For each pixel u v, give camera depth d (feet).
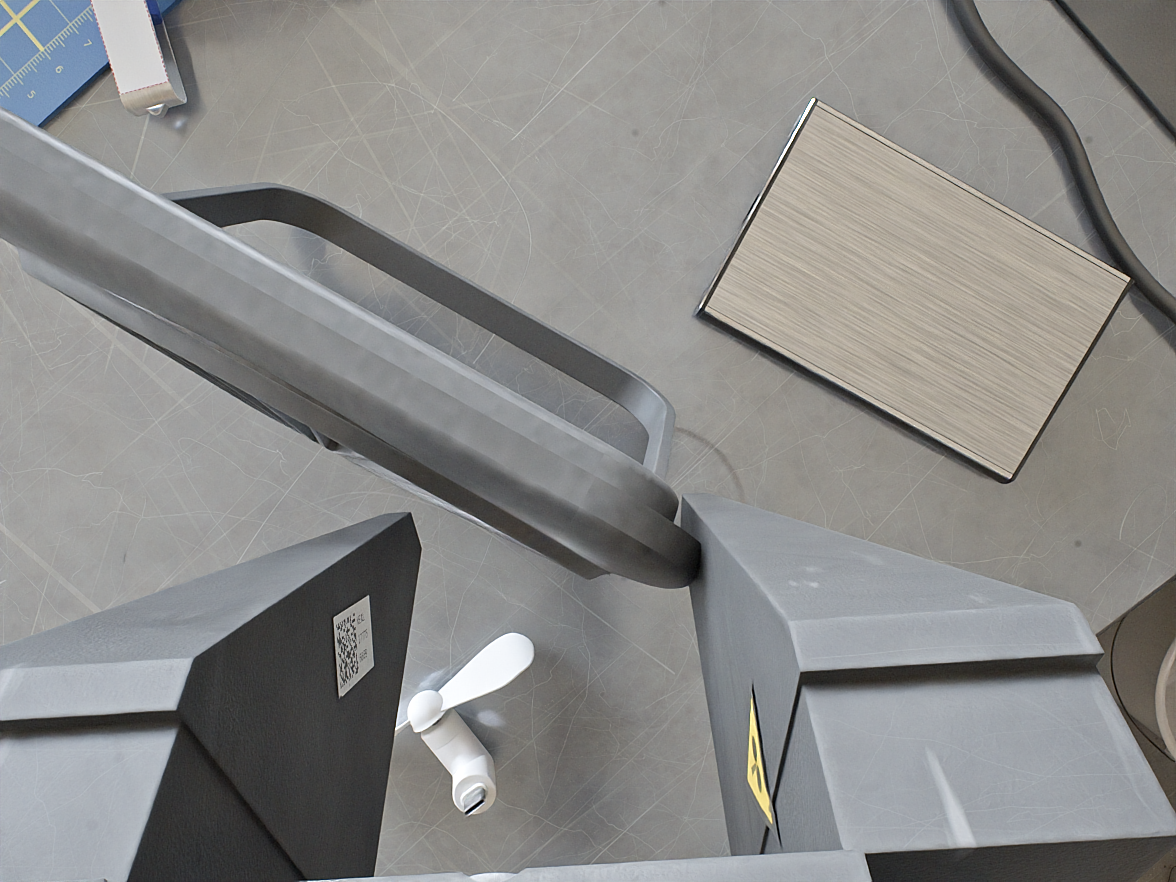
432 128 0.937
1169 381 0.967
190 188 0.945
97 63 0.922
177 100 0.905
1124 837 0.200
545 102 0.934
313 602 0.345
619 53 0.928
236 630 0.272
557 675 1.006
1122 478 0.980
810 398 0.970
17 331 0.962
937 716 0.224
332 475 0.980
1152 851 0.206
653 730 1.014
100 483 0.981
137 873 0.210
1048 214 0.947
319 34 0.926
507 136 0.938
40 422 0.973
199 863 0.241
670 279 0.955
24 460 0.978
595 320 0.960
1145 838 0.200
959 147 0.939
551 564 0.991
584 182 0.944
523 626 1.000
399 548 0.497
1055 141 0.938
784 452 0.977
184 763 0.237
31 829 0.216
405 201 0.946
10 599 0.996
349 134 0.938
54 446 0.977
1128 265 0.933
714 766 1.018
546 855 1.031
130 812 0.218
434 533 0.987
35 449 0.977
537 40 0.927
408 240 0.951
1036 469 0.979
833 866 0.188
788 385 0.968
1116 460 0.977
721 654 0.390
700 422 0.973
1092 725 0.220
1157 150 0.939
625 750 1.016
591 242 0.951
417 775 1.020
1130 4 0.913
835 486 0.981
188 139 0.939
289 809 0.306
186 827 0.235
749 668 0.313
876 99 0.934
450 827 1.027
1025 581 0.993
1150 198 0.945
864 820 0.206
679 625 0.999
